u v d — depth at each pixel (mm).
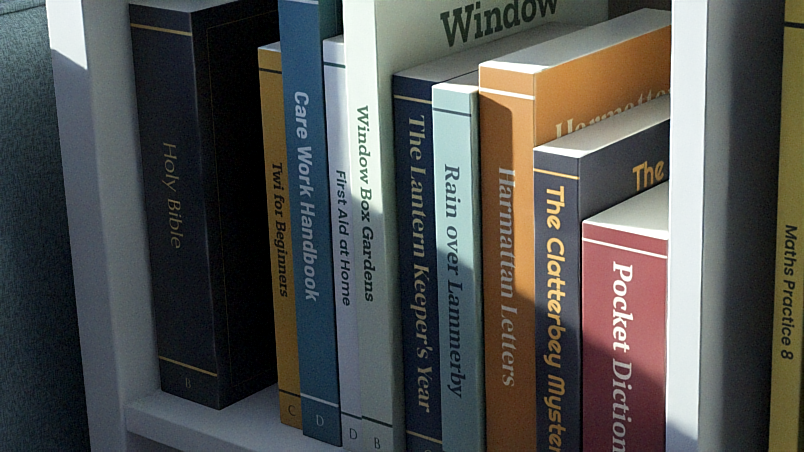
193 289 926
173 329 945
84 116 904
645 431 760
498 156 775
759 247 725
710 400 716
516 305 792
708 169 680
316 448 893
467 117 775
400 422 863
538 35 870
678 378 713
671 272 701
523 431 810
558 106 769
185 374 949
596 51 785
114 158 916
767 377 753
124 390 952
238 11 896
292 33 835
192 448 925
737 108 689
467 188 786
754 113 701
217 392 936
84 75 895
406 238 829
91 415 971
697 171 681
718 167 686
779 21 703
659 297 736
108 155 912
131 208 931
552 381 785
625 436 767
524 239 779
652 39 820
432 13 824
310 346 886
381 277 835
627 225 743
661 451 757
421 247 825
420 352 844
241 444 901
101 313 940
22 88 949
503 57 778
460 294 806
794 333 693
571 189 749
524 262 782
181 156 903
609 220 750
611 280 749
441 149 790
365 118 814
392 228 830
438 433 851
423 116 802
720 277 704
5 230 958
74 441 1022
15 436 988
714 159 682
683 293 700
